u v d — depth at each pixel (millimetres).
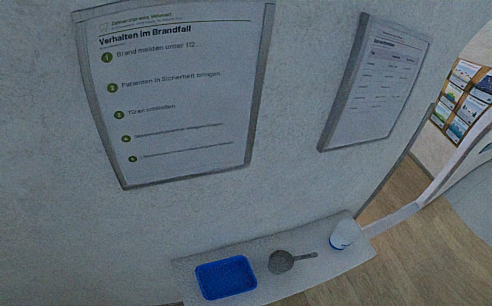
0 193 297
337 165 620
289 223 802
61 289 705
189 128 348
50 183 334
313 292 1471
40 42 184
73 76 237
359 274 1574
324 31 316
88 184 374
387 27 315
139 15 207
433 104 588
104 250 555
